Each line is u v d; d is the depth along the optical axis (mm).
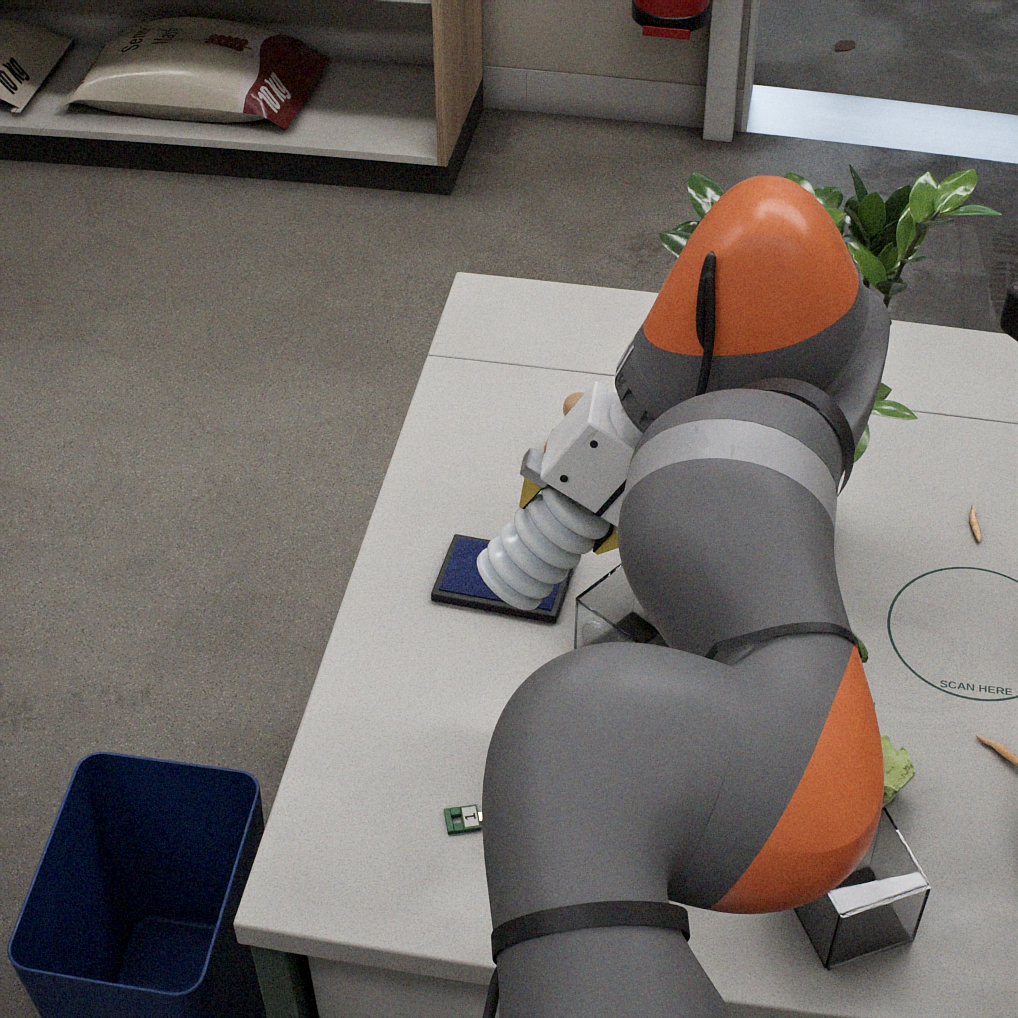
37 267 3202
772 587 1000
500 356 1813
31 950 1814
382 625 1539
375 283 3147
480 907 1322
